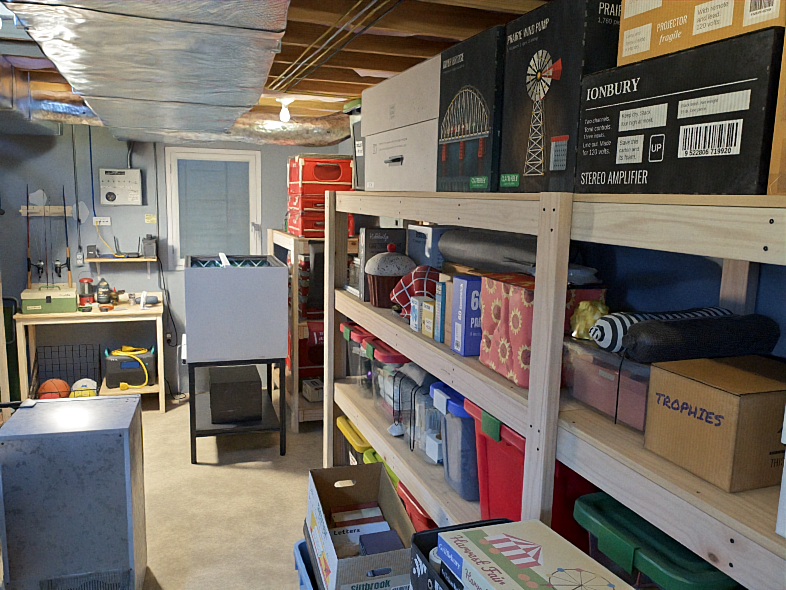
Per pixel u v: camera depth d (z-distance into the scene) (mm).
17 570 2566
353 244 4814
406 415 3172
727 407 1226
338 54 3192
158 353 5200
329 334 3767
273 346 4336
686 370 1357
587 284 1881
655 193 1312
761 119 1079
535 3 2182
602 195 1442
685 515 1241
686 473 1317
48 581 2662
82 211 5327
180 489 3952
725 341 1505
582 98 1522
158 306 5315
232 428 4360
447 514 2310
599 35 1546
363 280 3326
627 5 1396
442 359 2308
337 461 3963
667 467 1345
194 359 4199
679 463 1346
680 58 1238
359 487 2546
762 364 1425
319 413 4936
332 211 3658
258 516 3645
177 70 2063
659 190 1301
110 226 5414
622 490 1411
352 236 4825
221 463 4342
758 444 1234
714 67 1164
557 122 1649
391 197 2763
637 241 1342
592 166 1496
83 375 5528
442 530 1589
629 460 1385
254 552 3281
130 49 1770
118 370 5233
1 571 3070
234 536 3428
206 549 3298
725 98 1144
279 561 3206
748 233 1087
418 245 3245
